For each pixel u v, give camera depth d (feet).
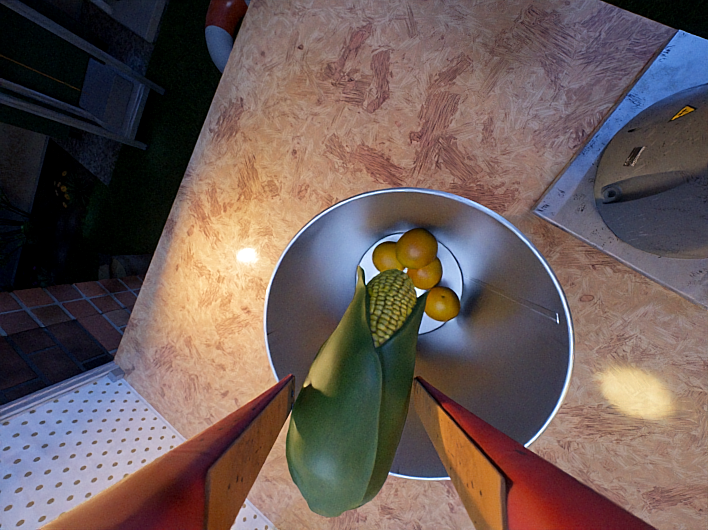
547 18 1.249
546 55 1.267
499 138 1.366
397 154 1.524
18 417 1.896
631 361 1.317
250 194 1.847
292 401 0.425
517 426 0.684
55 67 5.235
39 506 1.612
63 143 6.589
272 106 1.717
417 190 0.635
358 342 0.420
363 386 0.372
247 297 1.964
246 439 0.244
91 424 2.086
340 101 1.583
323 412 0.368
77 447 1.929
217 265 2.010
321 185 1.684
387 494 1.819
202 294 2.089
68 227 6.931
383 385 0.383
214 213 1.958
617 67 1.197
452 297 1.324
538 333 0.710
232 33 4.688
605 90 1.219
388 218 1.032
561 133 1.287
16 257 7.782
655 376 1.296
